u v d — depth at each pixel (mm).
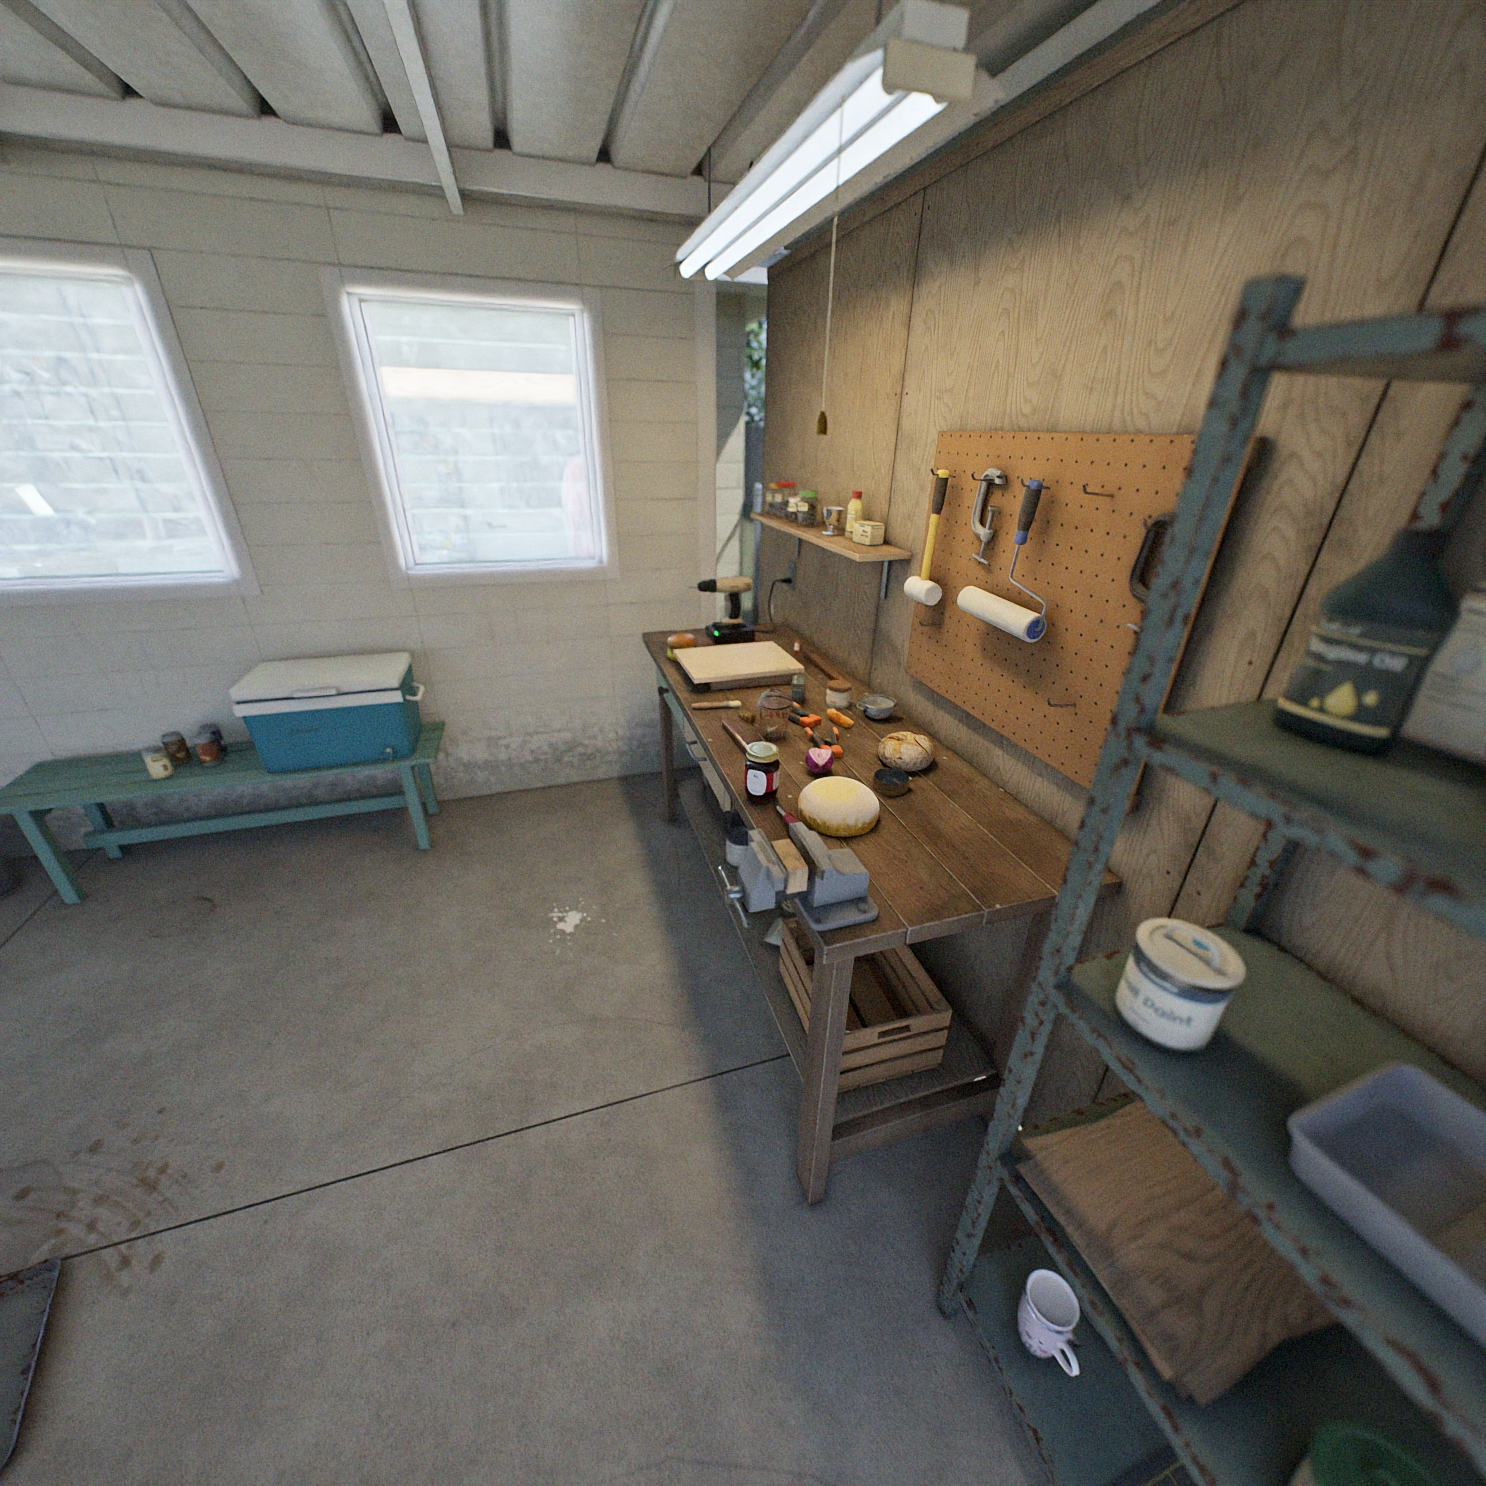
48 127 1645
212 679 2568
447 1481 1105
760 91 1581
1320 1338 864
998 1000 1668
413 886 2506
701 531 2903
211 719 2628
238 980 2073
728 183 2117
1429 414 746
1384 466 790
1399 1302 573
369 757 2492
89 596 2328
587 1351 1261
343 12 1352
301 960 2154
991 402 1428
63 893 2359
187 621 2456
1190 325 993
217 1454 1130
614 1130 1654
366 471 2420
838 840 1333
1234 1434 779
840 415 2106
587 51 1371
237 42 1377
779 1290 1355
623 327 2479
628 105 1665
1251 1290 877
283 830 2831
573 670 3011
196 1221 1454
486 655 2856
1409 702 638
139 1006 1976
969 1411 1195
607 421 2595
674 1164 1581
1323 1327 874
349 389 2300
